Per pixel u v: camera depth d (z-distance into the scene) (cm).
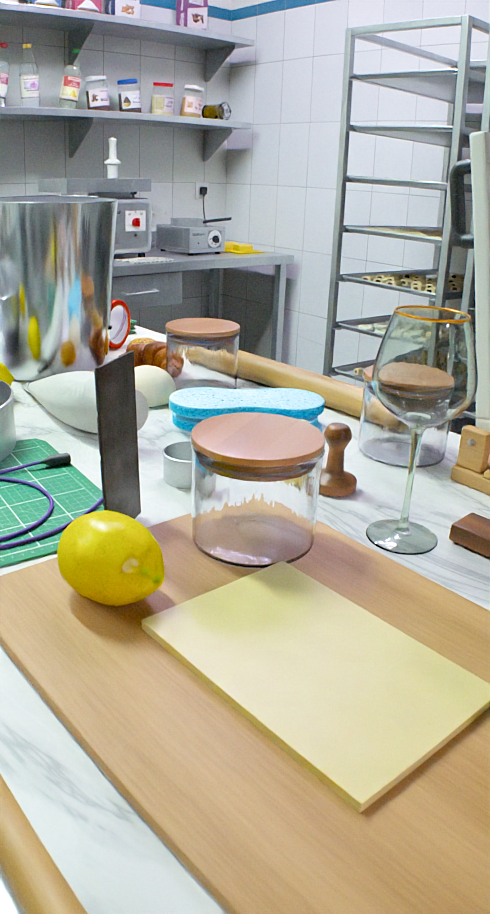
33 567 60.4
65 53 276.0
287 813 37.2
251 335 369.3
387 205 281.1
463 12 228.6
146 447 90.6
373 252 293.4
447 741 42.3
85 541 52.6
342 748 40.9
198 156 338.4
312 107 297.4
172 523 68.9
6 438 85.0
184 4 285.8
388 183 207.0
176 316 364.7
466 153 246.2
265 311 356.3
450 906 31.5
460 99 176.9
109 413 63.0
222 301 381.1
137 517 72.5
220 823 36.5
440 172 257.2
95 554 51.8
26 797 38.8
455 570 64.4
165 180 331.5
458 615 55.6
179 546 64.8
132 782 39.0
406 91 218.9
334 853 34.7
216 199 354.8
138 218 281.3
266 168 329.8
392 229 239.0
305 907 31.7
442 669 48.0
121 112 274.9
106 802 38.9
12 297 109.8
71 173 299.3
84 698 45.4
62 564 53.7
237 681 46.5
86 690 46.2
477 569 64.7
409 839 35.5
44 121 282.2
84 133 280.8
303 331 338.6
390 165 274.4
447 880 33.0
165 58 306.6
